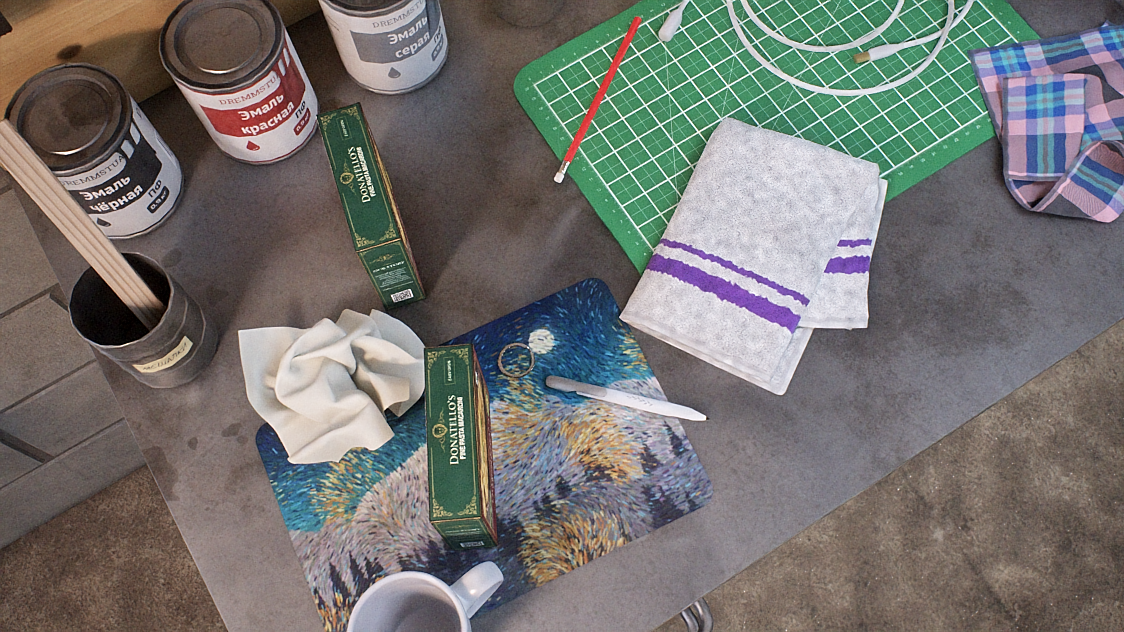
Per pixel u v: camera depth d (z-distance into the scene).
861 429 0.916
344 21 0.951
